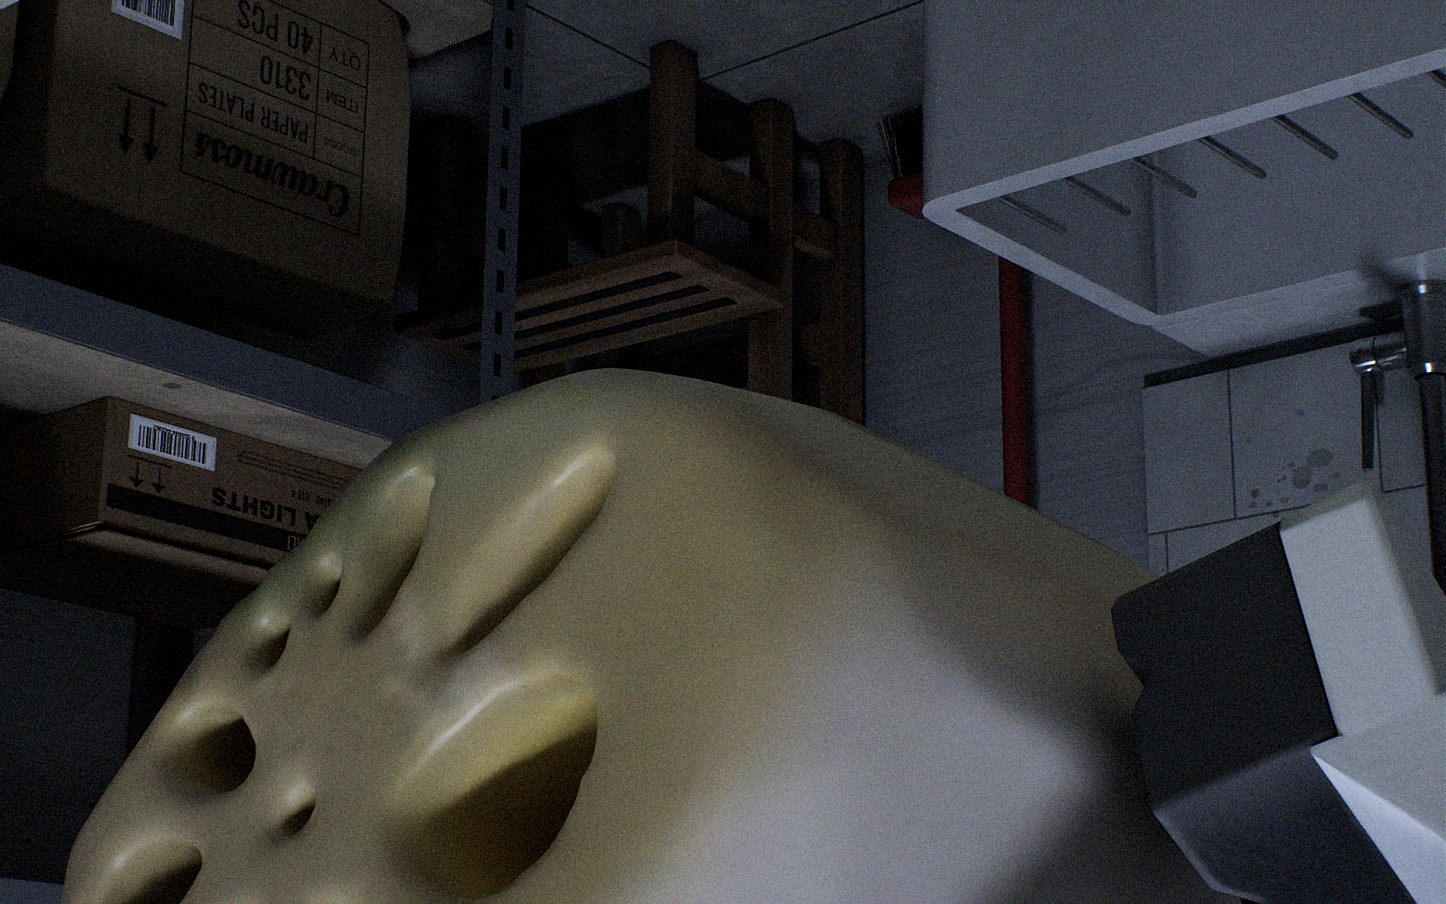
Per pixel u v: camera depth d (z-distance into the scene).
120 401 1.905
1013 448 2.463
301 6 2.106
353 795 0.131
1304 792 0.116
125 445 1.902
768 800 0.116
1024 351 2.574
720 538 0.125
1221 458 2.383
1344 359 2.320
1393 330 2.304
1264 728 0.116
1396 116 2.189
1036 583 0.136
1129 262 2.279
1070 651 0.134
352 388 1.984
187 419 1.953
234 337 2.203
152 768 0.145
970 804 0.123
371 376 2.625
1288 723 0.115
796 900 0.116
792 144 2.623
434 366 2.700
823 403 2.634
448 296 2.616
